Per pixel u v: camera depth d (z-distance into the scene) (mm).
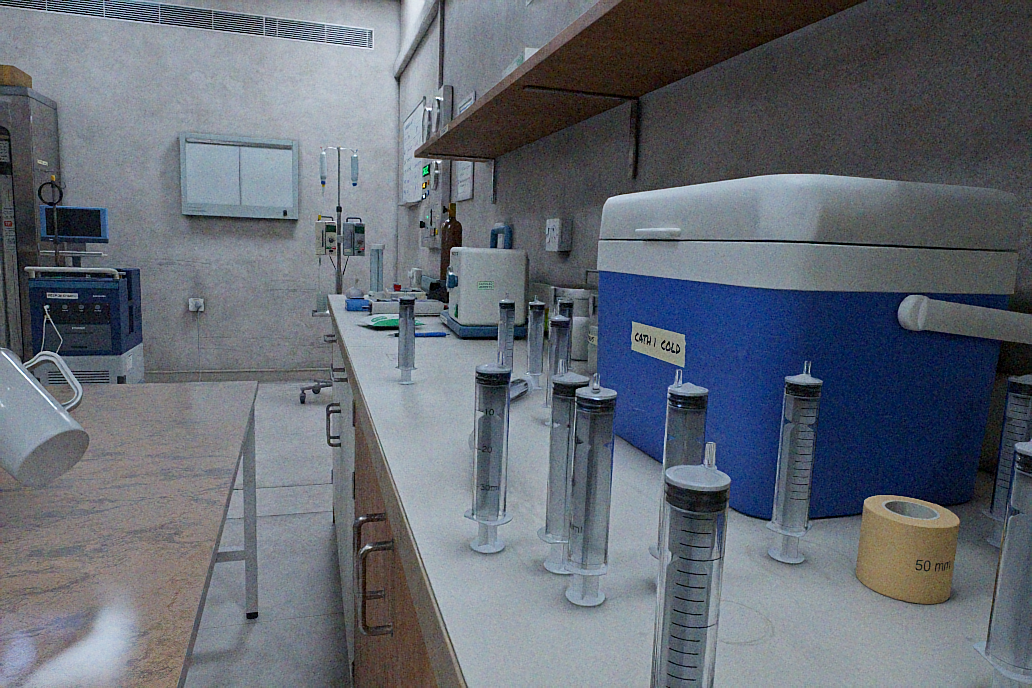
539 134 1943
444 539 483
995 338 549
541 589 418
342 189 5141
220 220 4928
